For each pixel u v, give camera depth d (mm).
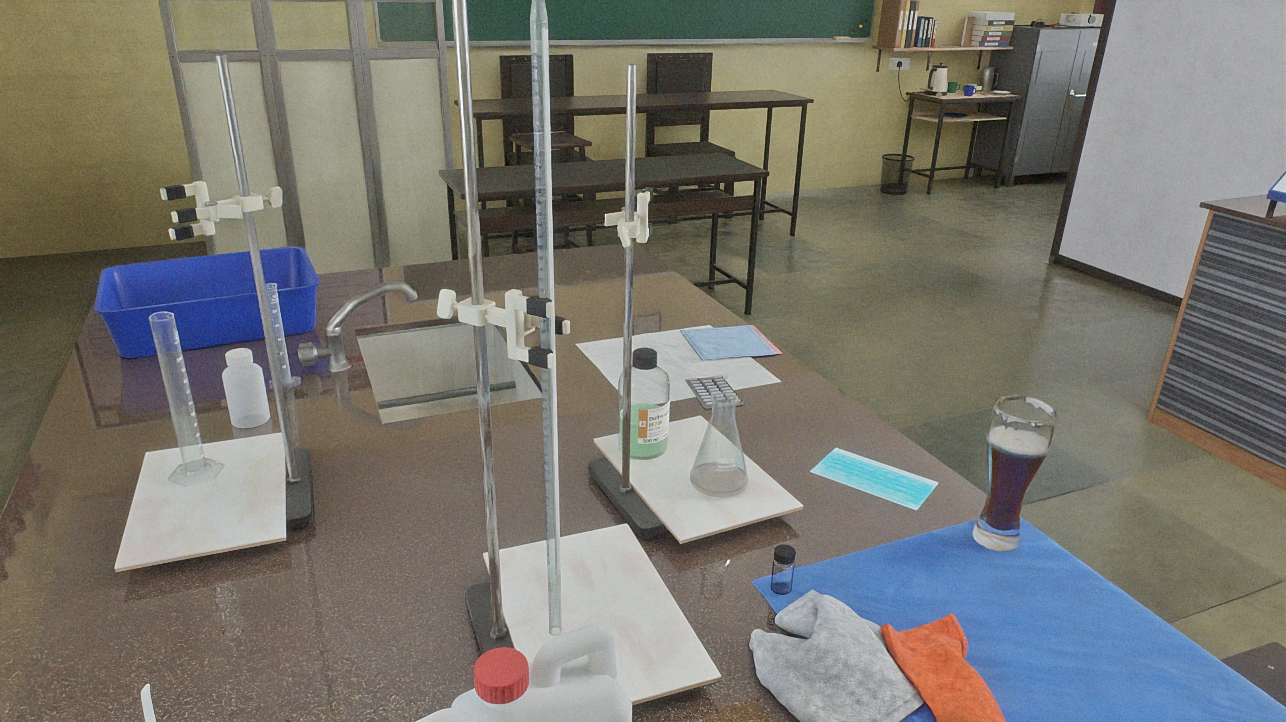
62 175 5033
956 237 5913
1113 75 4879
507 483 1328
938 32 7011
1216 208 3090
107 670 962
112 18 4837
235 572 1121
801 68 6651
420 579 1116
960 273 5195
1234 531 2807
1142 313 4635
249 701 926
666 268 2303
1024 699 951
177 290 1952
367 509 1256
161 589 1087
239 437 1438
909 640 1017
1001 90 7248
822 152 7022
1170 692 964
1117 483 3060
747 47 6407
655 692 912
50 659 975
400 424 1491
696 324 1942
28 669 961
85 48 4842
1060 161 7441
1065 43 6960
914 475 1373
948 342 4209
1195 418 3310
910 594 1108
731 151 6048
